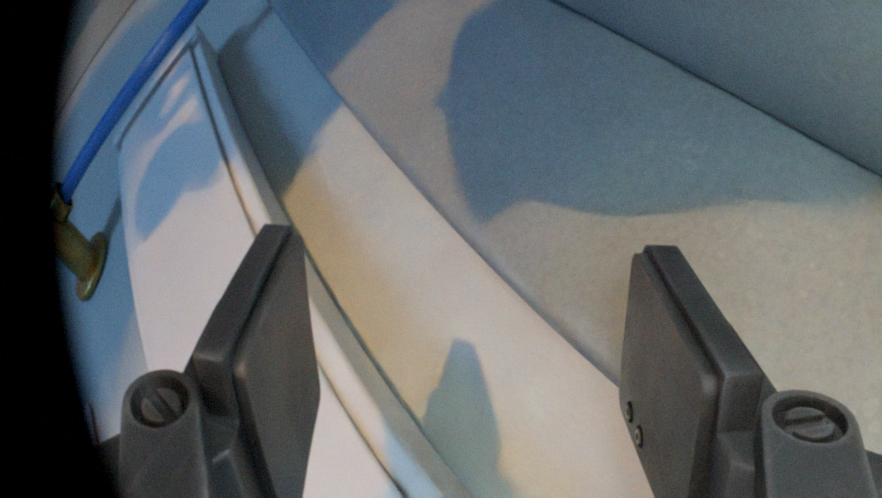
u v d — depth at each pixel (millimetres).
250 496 52
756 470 73
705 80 188
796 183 165
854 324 144
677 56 190
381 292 184
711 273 154
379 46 219
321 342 145
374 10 233
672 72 189
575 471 151
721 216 162
